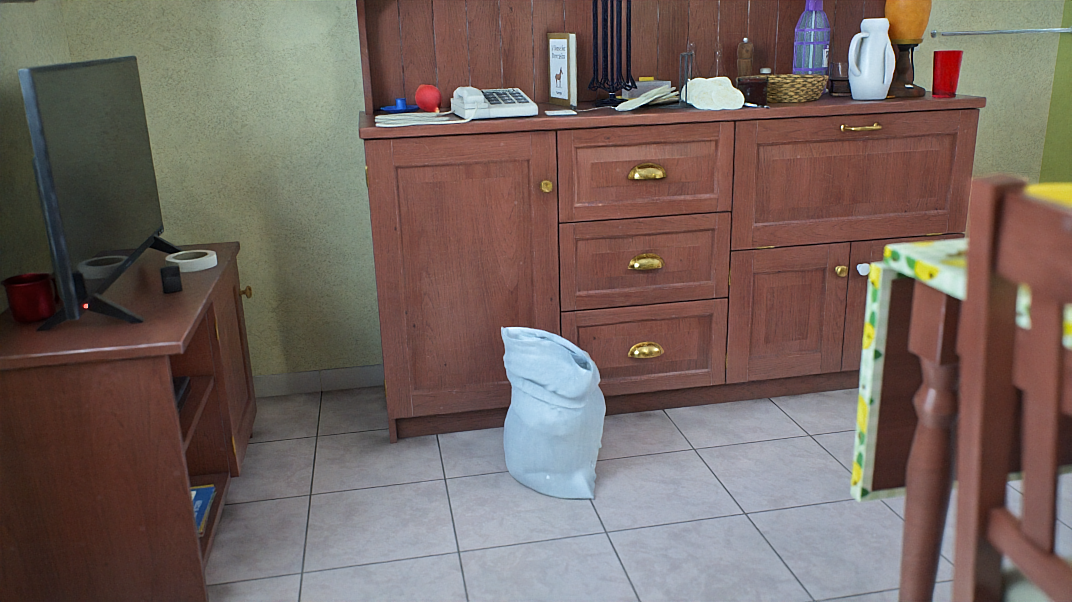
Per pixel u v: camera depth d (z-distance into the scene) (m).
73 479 1.620
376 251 2.221
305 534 1.985
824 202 2.421
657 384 2.484
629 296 2.390
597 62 2.465
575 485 2.091
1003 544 0.929
